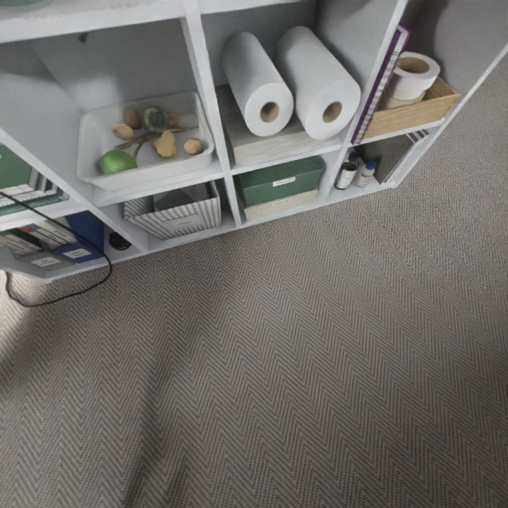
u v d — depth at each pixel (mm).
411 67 571
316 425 566
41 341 657
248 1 297
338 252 779
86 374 619
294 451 544
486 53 510
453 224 827
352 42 458
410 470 528
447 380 608
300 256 773
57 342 655
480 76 532
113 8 267
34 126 400
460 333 661
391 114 552
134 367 626
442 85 596
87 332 667
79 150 507
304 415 576
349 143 599
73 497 510
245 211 744
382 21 380
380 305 698
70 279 740
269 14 524
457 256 770
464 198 880
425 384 604
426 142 708
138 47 504
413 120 596
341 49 495
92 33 464
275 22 540
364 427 564
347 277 739
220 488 516
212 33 522
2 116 341
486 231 814
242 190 718
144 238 746
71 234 630
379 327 669
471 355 635
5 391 602
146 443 552
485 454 540
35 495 512
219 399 592
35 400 593
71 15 262
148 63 534
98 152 564
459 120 1089
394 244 792
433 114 601
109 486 518
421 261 763
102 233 773
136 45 500
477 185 909
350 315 685
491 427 563
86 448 549
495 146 1008
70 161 473
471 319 678
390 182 878
